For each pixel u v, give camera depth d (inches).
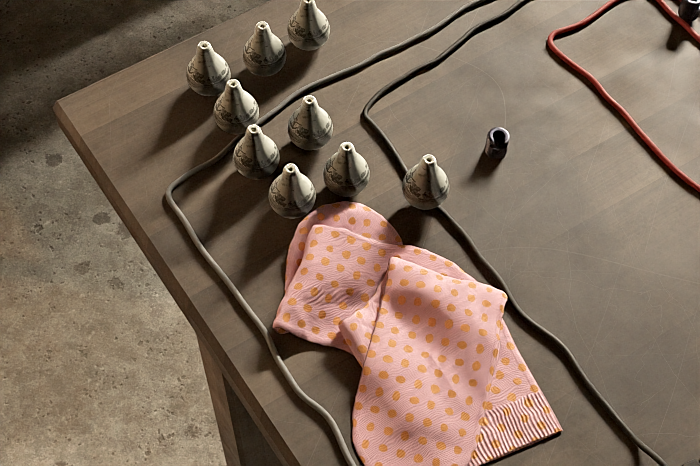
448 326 27.36
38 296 64.10
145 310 63.68
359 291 28.22
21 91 72.08
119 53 73.88
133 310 63.67
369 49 32.89
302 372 27.32
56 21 75.31
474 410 26.62
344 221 29.33
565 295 28.54
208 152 30.84
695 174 30.60
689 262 29.10
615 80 32.34
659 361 27.58
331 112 31.63
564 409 26.87
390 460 26.03
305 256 28.21
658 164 30.76
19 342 62.54
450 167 30.65
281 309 27.48
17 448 59.23
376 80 32.27
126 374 61.55
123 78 32.21
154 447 59.32
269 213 29.79
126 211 29.89
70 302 63.91
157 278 64.80
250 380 27.20
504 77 32.37
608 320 28.17
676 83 32.30
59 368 61.71
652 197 30.18
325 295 27.87
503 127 31.40
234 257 29.05
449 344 27.27
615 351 27.71
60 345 62.46
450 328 27.34
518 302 28.42
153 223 29.58
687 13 33.14
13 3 76.13
